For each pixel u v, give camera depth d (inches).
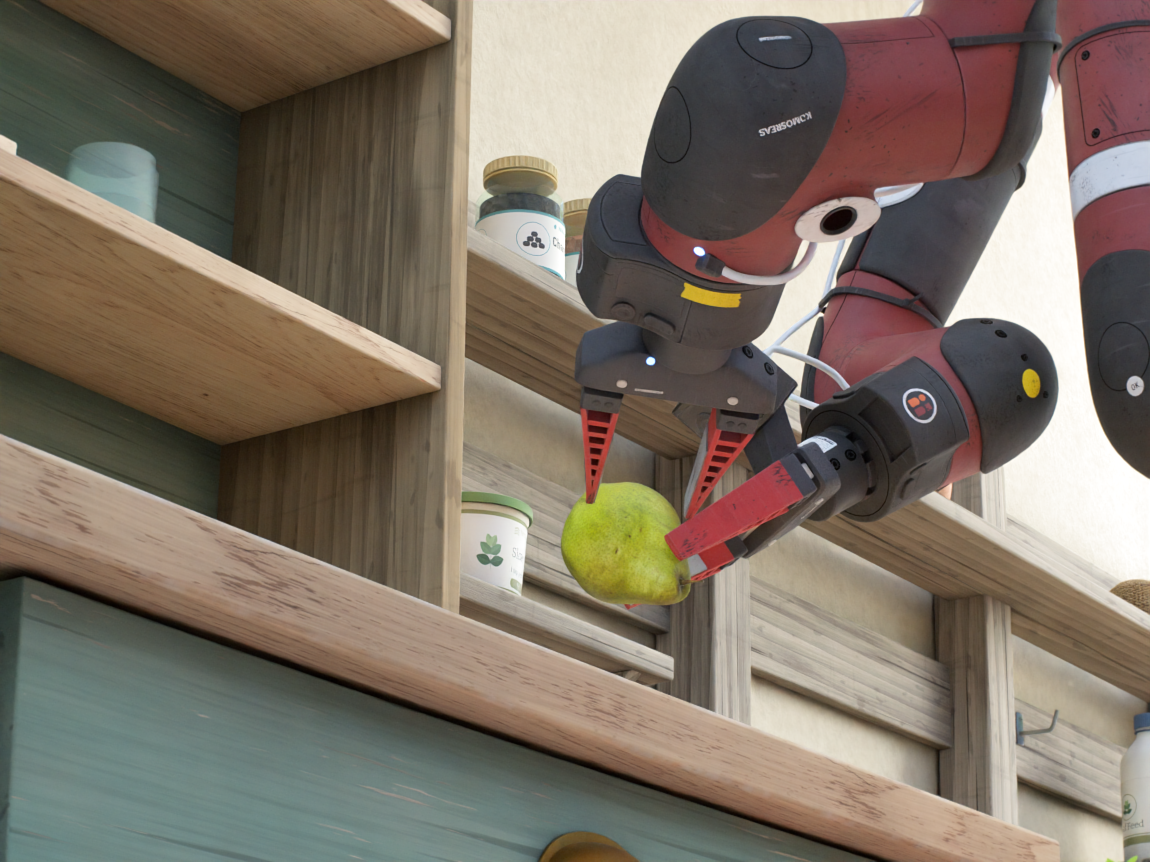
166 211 86.30
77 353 78.92
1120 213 66.99
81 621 41.38
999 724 123.98
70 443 80.63
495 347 97.07
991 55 52.50
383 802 46.59
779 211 52.15
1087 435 146.55
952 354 66.80
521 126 105.79
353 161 86.59
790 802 55.86
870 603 121.89
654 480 108.76
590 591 61.90
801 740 114.44
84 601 41.52
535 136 106.48
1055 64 76.68
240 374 80.43
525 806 49.98
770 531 64.83
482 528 88.27
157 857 41.70
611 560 61.24
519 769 50.05
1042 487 140.15
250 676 44.39
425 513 80.52
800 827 57.94
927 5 54.10
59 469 40.11
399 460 81.72
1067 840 134.76
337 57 86.66
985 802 122.10
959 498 127.61
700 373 56.78
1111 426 66.74
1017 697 132.87
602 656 91.29
